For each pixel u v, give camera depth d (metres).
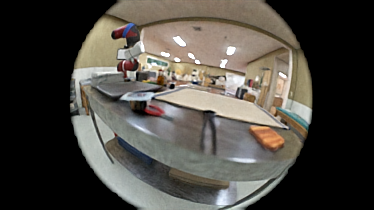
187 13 1.692
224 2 1.040
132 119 0.200
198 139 0.180
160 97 0.397
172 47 6.219
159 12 1.630
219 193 0.368
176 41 4.812
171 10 1.570
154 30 3.327
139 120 0.205
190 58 9.948
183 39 4.380
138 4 1.101
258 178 0.162
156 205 0.335
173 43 5.240
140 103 0.240
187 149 0.150
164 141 0.160
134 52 0.498
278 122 0.295
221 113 0.326
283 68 2.520
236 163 0.129
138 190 0.429
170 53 8.477
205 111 0.305
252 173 0.164
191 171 0.214
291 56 1.302
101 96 0.281
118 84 0.472
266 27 1.255
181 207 0.368
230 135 0.206
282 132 0.221
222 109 0.382
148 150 0.242
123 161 0.470
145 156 0.540
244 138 0.196
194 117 0.281
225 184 0.396
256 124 0.283
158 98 0.380
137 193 0.392
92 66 1.325
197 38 3.995
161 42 5.151
